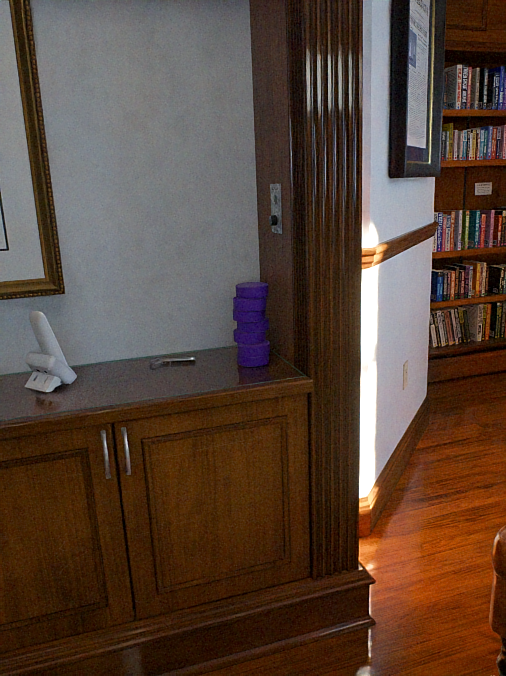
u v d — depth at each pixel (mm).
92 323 1579
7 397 1374
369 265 1787
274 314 1607
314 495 1494
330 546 1552
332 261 1355
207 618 1459
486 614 1639
